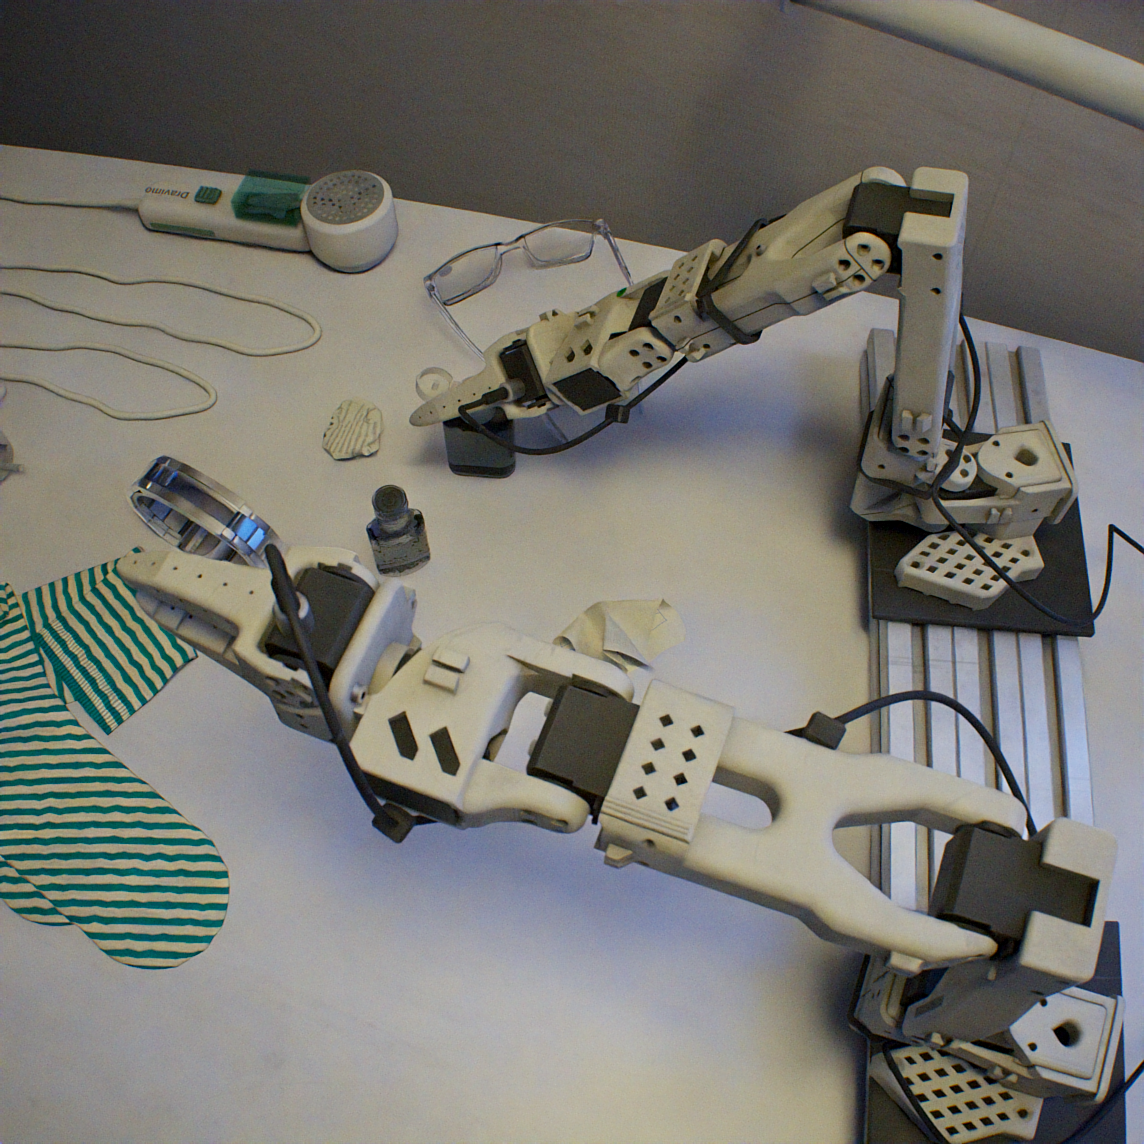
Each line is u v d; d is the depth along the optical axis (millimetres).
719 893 630
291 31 1039
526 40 931
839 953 613
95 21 1142
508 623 706
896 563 674
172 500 664
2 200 882
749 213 986
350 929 618
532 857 639
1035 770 620
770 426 775
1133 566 728
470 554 728
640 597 715
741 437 771
